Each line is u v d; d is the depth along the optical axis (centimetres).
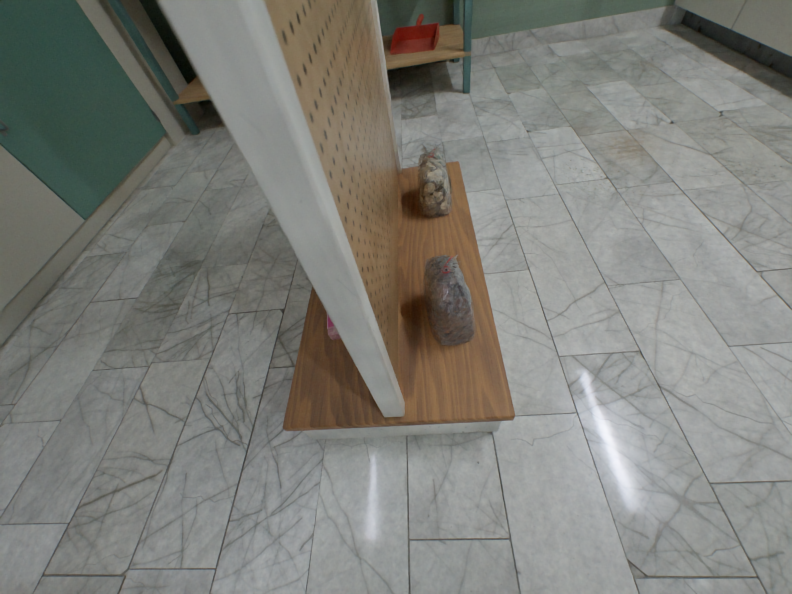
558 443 64.4
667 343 73.6
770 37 134.0
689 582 50.2
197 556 61.2
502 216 107.4
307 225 24.7
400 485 63.7
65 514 69.2
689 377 68.5
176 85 184.2
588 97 148.7
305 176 21.5
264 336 90.8
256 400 79.2
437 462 65.3
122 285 113.0
